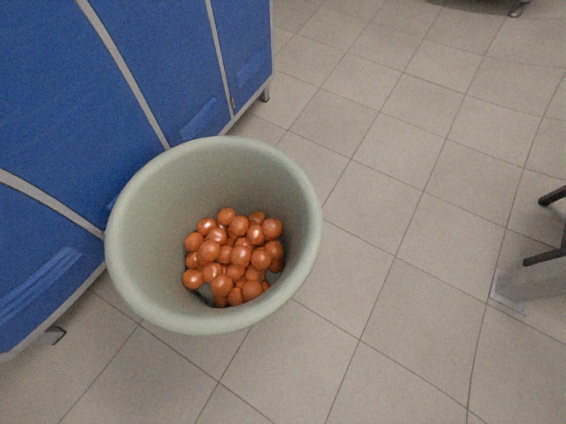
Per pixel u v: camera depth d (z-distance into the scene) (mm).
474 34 1628
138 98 725
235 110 1137
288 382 871
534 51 1545
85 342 920
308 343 919
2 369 905
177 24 727
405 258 1047
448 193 1171
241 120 1339
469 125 1335
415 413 844
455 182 1195
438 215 1126
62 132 607
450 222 1113
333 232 1090
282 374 881
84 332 932
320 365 892
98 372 885
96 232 804
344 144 1280
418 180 1198
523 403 872
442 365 897
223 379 874
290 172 785
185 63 806
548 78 1458
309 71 1493
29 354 915
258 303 629
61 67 560
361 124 1333
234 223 937
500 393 876
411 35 1632
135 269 688
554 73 1470
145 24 656
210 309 697
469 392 872
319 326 942
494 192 1175
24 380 890
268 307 618
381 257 1048
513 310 973
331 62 1526
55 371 892
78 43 566
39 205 638
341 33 1638
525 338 939
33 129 567
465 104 1395
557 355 927
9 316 725
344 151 1263
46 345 921
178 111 867
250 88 1160
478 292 996
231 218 979
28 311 754
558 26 1607
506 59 1532
